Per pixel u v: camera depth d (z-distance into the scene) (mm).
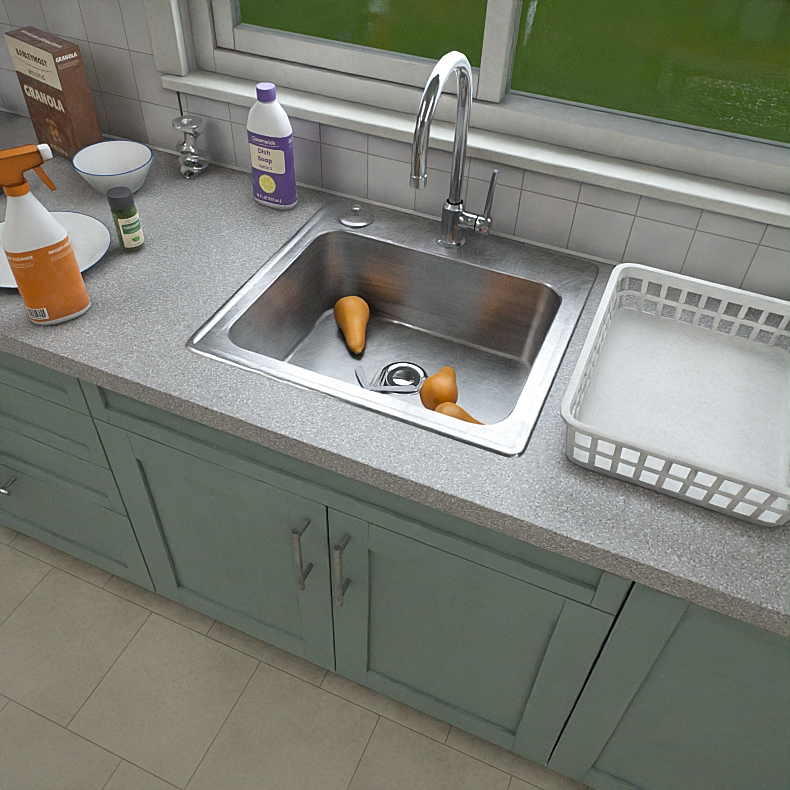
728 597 841
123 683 1659
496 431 1006
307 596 1360
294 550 1177
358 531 1146
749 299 1108
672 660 1043
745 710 1048
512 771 1550
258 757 1554
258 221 1380
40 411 1338
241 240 1332
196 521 1366
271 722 1607
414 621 1273
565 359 1122
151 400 1071
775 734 1056
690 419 1032
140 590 1829
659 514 915
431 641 1295
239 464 1162
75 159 1415
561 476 955
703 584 845
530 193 1293
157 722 1600
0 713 1603
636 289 1261
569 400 928
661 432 1012
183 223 1367
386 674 1456
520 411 1035
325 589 1314
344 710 1631
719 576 853
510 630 1166
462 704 1405
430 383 1231
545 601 1063
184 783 1513
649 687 1110
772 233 1168
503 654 1223
